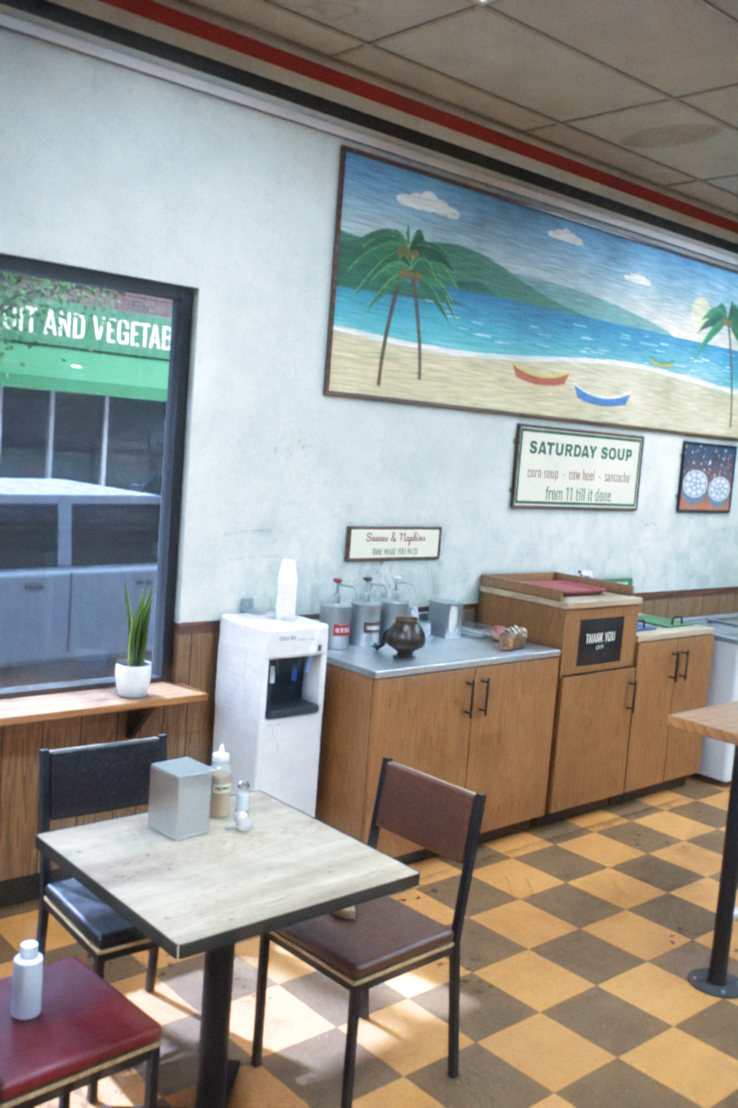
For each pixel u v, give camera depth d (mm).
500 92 4626
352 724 4291
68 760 3094
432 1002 3436
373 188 4589
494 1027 3316
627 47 4013
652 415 6183
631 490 6136
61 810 3077
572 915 4169
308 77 4308
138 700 3933
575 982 3639
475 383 5162
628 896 4392
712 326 6487
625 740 5401
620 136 5124
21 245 3615
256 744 4110
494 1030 3298
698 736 5878
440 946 2921
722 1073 3159
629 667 5394
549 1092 2999
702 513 6700
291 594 4254
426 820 3077
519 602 5183
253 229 4224
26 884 3921
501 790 4786
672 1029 3384
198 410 4160
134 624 3947
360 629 4645
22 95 3554
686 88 4402
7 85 3518
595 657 5176
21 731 3835
